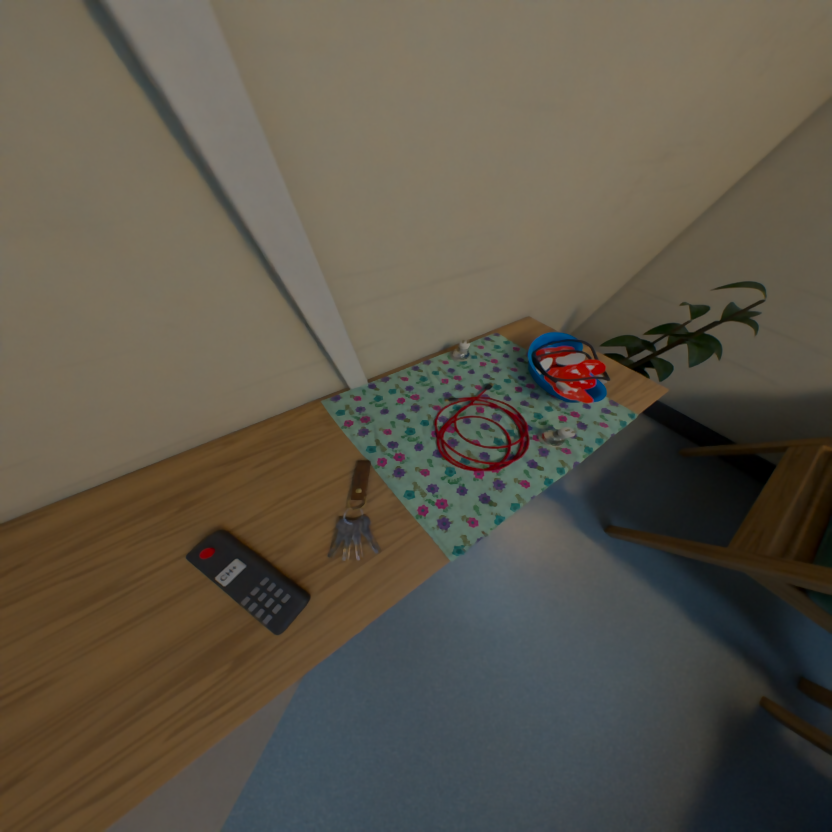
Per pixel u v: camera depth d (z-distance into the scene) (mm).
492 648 562
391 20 112
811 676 560
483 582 637
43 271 124
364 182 162
